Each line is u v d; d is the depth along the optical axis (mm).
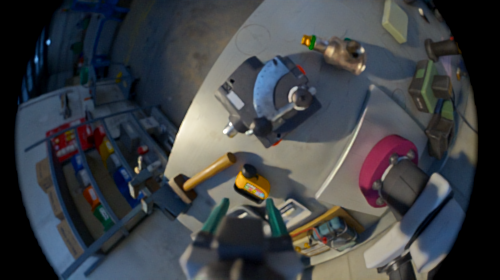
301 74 167
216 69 253
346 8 122
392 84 142
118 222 424
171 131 1344
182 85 1297
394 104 143
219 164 290
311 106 176
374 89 155
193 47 1115
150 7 1018
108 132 725
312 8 150
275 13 178
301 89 149
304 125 239
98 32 857
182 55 1178
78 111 714
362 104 186
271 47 208
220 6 879
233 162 287
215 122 294
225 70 248
